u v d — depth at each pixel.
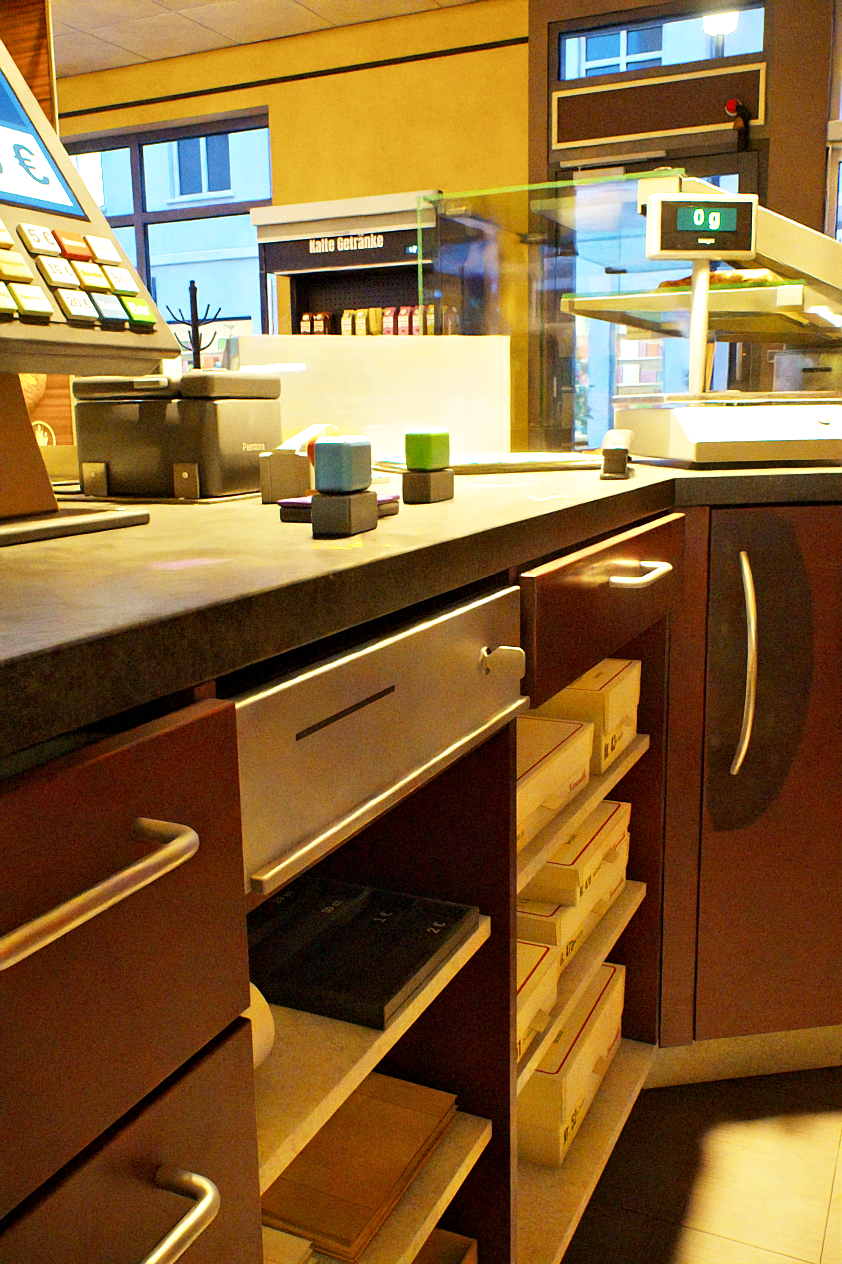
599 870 1.370
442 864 1.007
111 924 0.473
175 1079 0.526
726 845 1.561
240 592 0.579
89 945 0.461
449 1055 1.041
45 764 0.451
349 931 0.953
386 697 0.715
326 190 6.303
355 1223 0.872
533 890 1.305
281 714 0.602
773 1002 1.621
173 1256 0.466
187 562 0.698
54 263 0.889
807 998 1.630
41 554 0.752
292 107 6.300
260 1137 0.698
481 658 0.847
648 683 1.487
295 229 5.779
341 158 6.229
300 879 1.038
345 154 6.215
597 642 1.107
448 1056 1.041
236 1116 0.570
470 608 0.832
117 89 6.766
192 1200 0.540
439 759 0.773
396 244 5.590
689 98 5.412
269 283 5.963
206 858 0.532
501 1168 1.039
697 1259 1.343
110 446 1.198
